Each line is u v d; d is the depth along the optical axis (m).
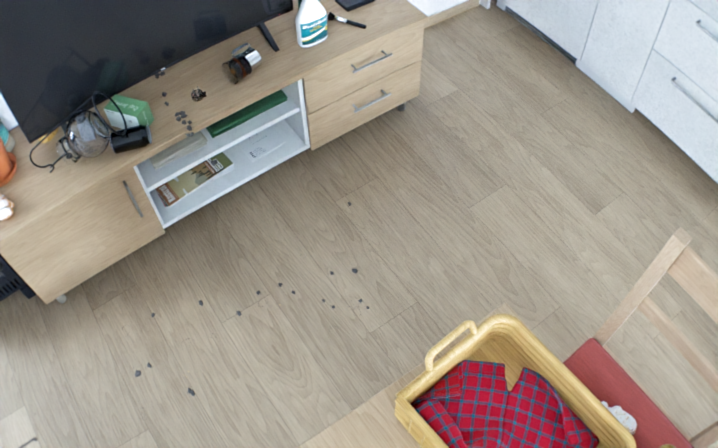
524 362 1.004
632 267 1.979
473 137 2.307
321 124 2.066
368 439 0.957
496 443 0.913
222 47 1.878
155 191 2.036
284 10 1.868
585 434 0.906
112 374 1.786
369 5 1.988
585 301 1.913
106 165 1.613
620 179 2.194
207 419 1.714
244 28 1.825
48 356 1.813
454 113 2.379
